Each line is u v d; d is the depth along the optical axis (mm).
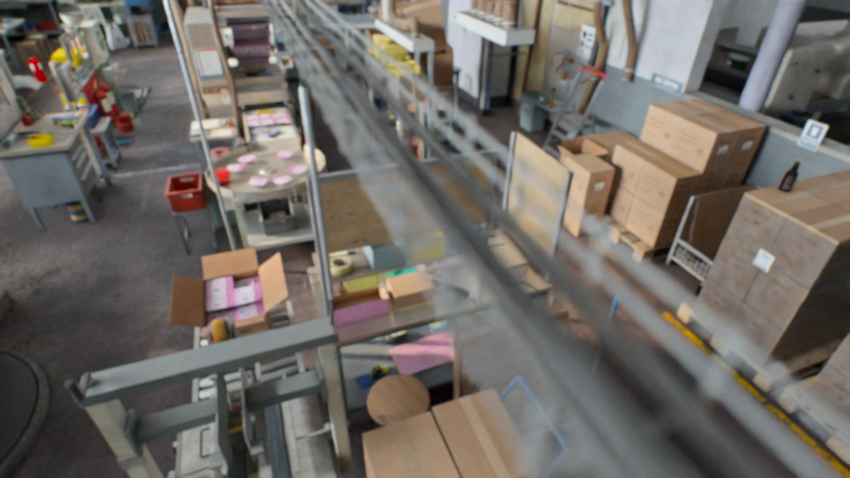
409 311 2640
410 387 2456
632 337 290
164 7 12372
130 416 1670
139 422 1696
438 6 5300
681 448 2867
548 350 261
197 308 2389
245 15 5185
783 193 3070
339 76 695
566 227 4865
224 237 4644
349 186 1982
